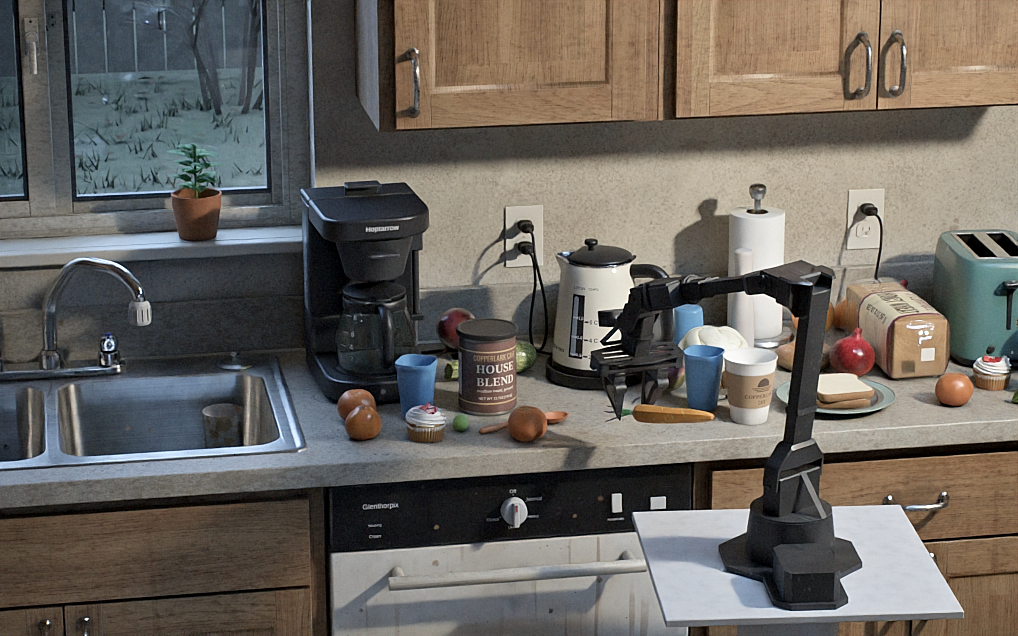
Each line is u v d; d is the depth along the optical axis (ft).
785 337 15.153
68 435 14.458
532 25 13.736
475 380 13.843
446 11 13.641
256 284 14.984
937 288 15.098
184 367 14.722
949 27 14.179
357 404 13.689
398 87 13.689
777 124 15.310
